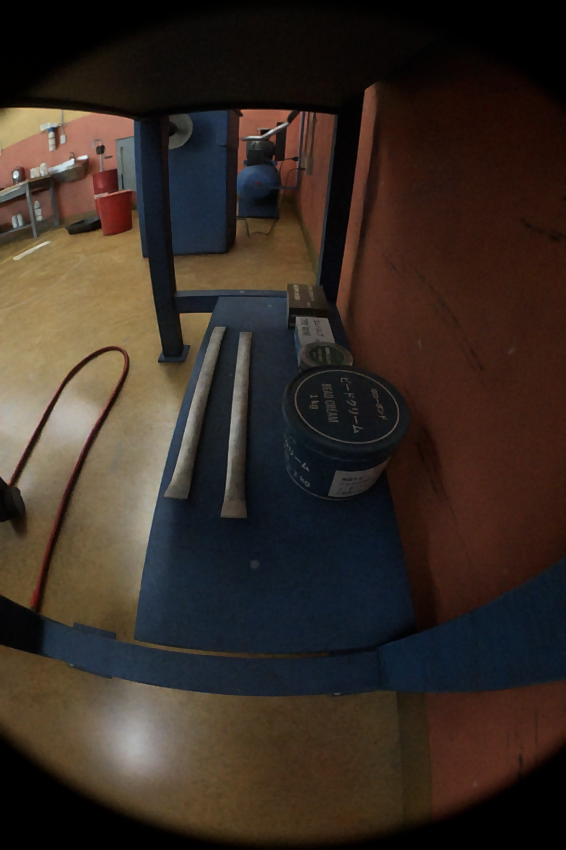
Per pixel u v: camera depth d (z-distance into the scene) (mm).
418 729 255
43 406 706
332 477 336
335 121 456
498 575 213
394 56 138
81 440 642
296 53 162
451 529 303
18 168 2187
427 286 364
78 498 540
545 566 162
